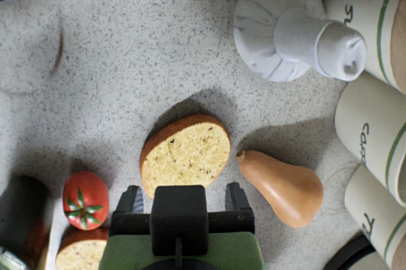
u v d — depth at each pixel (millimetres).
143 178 332
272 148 379
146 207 377
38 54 282
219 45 317
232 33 314
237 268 156
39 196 313
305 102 363
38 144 318
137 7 286
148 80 317
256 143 372
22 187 305
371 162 314
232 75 332
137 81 315
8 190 298
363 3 239
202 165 339
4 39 267
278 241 448
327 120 380
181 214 159
